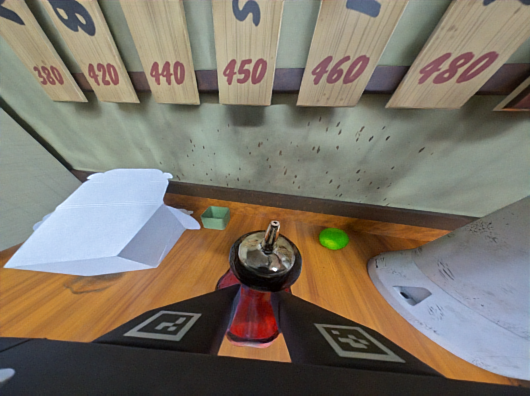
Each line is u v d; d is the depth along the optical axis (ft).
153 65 0.508
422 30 0.396
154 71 0.520
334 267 0.698
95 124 0.845
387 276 0.582
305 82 0.457
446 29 0.340
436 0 0.361
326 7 0.353
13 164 0.901
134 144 0.894
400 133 0.575
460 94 0.407
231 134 0.721
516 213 0.345
